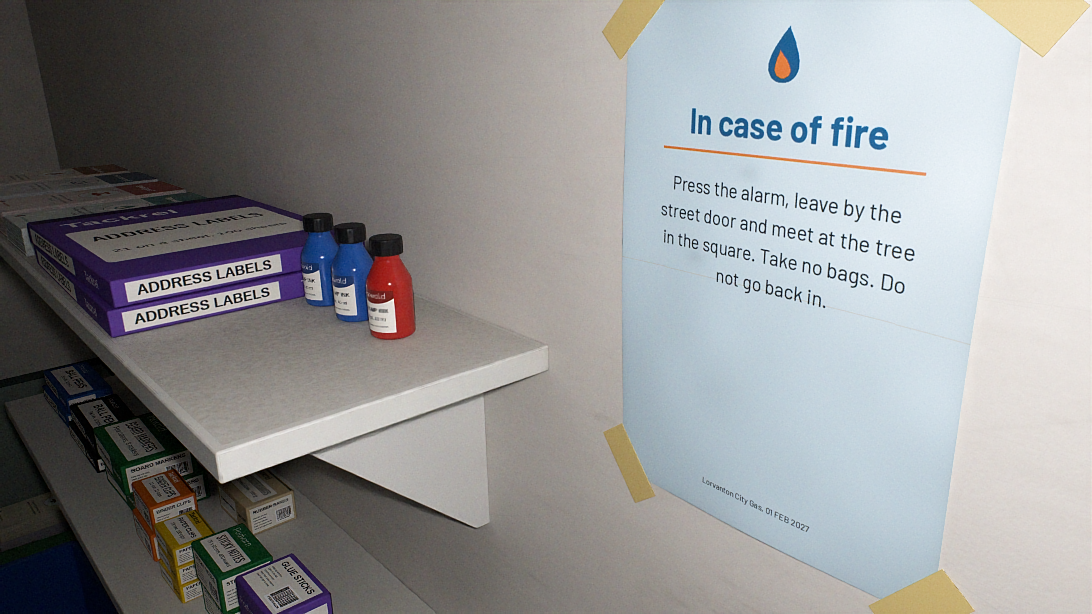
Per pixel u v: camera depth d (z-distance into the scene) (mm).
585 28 494
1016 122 326
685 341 485
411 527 832
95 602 1387
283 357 577
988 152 335
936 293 363
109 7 1229
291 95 823
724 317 459
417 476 646
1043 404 342
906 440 391
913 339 377
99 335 629
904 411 388
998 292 346
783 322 430
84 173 1239
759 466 463
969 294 352
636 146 480
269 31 828
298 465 1046
